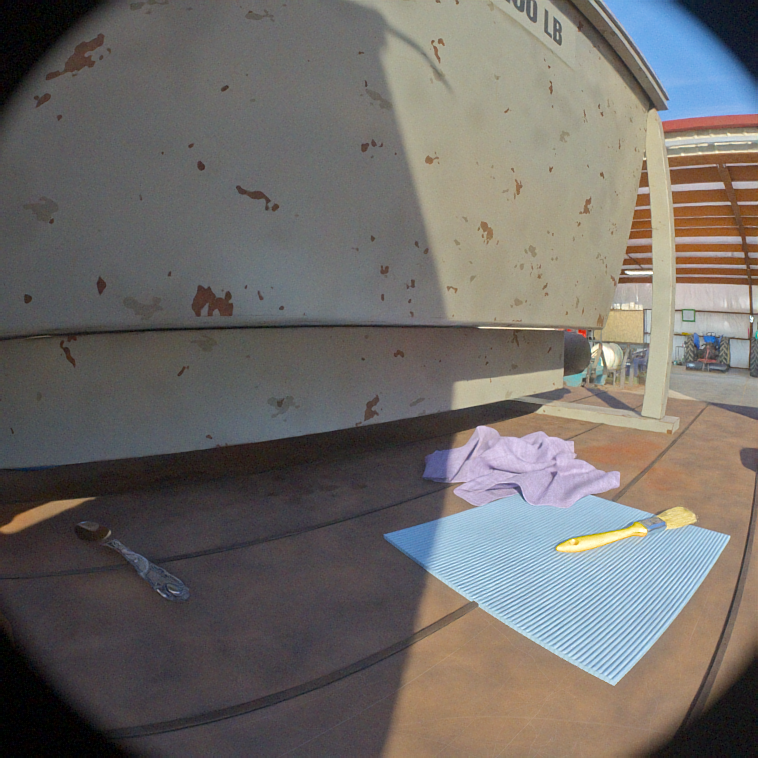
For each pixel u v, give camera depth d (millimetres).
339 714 139
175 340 333
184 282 243
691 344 11876
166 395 331
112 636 160
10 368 234
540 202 439
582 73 426
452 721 133
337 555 296
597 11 367
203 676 151
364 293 333
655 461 466
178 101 196
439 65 299
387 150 301
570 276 525
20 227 160
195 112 206
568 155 450
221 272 257
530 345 666
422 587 253
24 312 177
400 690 157
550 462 443
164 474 441
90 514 306
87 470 416
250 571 263
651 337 639
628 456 505
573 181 471
